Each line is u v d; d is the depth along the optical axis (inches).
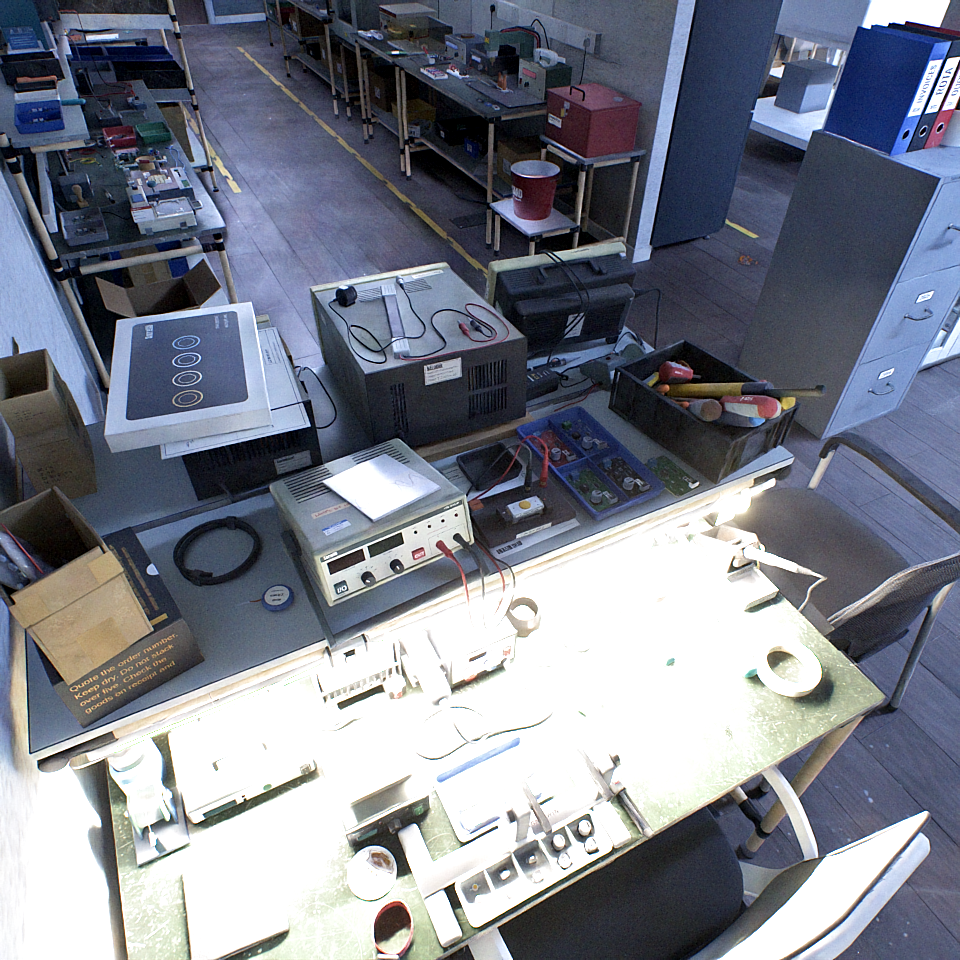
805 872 41.79
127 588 29.35
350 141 218.22
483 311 47.19
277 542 40.60
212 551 40.04
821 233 100.55
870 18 169.80
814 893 37.99
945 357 124.22
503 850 38.14
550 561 41.19
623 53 140.61
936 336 107.95
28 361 43.16
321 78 273.73
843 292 100.25
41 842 31.68
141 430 37.67
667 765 42.46
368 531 33.68
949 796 70.48
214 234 100.49
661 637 49.25
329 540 33.48
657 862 49.65
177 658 33.41
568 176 165.93
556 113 140.94
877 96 88.32
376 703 45.30
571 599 51.62
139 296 116.00
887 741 74.72
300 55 268.22
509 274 52.00
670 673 47.14
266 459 43.25
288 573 38.91
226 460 41.98
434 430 45.17
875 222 92.75
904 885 64.44
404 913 36.51
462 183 192.89
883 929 61.83
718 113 144.27
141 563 34.53
